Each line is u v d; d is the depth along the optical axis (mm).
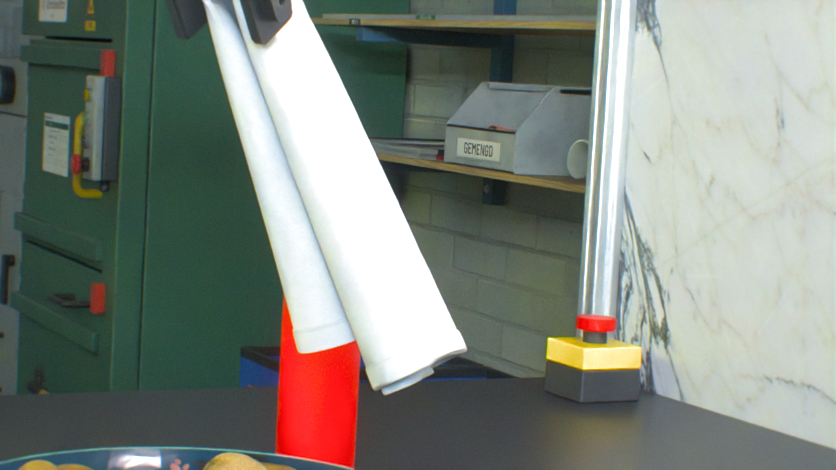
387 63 3976
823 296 1679
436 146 3663
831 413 1669
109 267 3793
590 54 3382
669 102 1885
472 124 3193
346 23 3529
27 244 4393
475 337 3754
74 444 1502
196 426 1601
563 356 1843
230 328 3880
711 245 1823
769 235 1746
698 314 1840
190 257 3825
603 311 1964
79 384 4010
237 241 3867
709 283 1825
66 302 3916
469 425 1675
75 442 1509
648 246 1914
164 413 1650
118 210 3748
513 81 3630
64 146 4128
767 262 1748
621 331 1955
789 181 1722
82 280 3999
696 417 1779
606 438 1652
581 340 1863
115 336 3772
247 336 3899
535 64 3556
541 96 3247
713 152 1821
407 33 3529
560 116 2993
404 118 4050
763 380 1752
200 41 3786
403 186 4050
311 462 1104
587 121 3016
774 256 1739
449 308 3855
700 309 1837
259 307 3904
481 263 3736
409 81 4030
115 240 3760
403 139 3679
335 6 3909
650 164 1913
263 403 1724
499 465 1514
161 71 3757
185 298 3829
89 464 1091
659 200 1898
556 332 3476
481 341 3732
